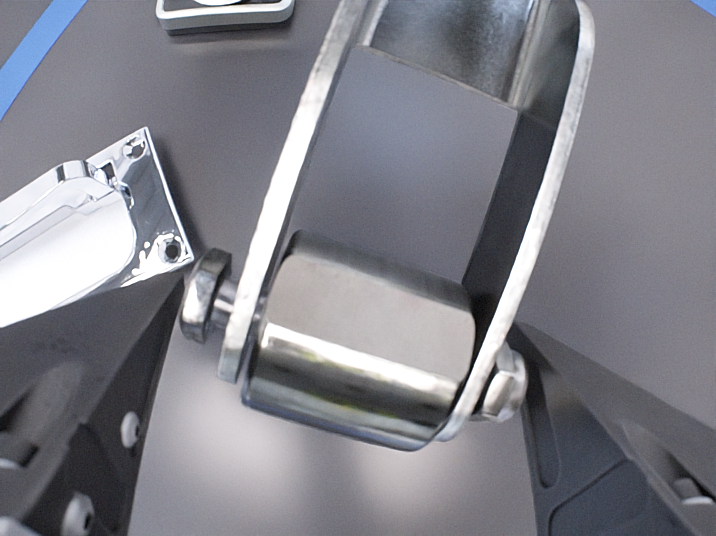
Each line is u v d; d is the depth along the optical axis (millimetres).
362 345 71
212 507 163
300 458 169
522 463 176
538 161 78
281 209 71
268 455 168
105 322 65
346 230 178
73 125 172
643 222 191
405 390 71
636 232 190
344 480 169
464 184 184
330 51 68
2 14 173
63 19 176
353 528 167
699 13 210
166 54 179
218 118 178
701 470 53
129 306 72
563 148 73
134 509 159
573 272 185
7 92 170
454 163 185
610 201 190
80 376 50
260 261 72
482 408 83
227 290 82
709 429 64
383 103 184
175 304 86
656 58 203
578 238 187
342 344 70
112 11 179
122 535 55
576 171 190
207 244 173
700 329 190
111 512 52
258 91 181
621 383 78
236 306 73
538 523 72
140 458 66
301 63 183
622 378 81
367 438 77
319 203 178
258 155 178
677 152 198
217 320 82
